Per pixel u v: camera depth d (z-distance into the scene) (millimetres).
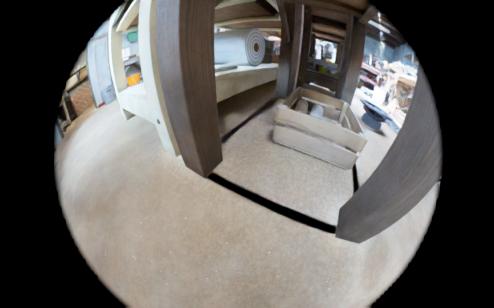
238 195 295
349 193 292
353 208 193
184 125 233
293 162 381
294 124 371
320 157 385
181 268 160
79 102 1381
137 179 300
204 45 167
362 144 283
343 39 687
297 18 508
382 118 632
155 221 223
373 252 151
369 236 153
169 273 146
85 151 369
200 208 264
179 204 265
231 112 624
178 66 155
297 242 212
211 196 289
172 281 135
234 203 279
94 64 735
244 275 165
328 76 763
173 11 91
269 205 278
